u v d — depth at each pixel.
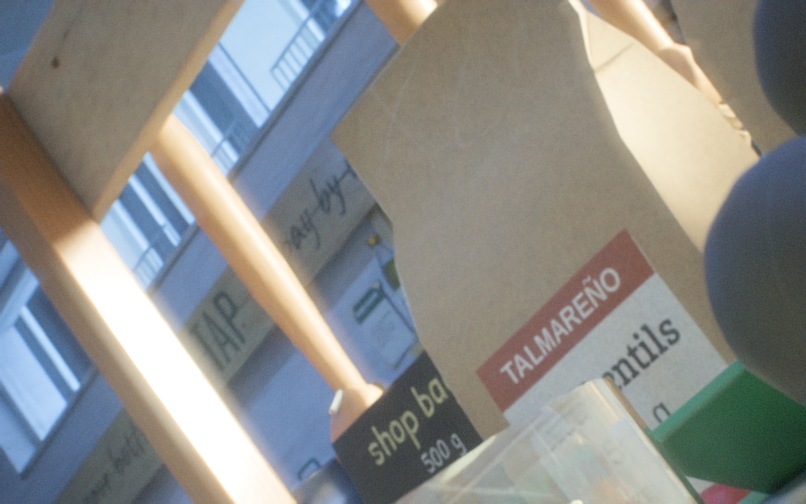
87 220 0.983
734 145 0.546
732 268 0.090
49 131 0.984
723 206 0.092
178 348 0.975
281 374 4.744
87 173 0.977
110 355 0.962
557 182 0.527
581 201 0.522
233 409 4.920
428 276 0.575
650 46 0.773
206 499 0.956
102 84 0.942
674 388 0.522
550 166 0.530
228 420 0.969
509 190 0.544
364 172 0.601
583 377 0.538
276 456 4.881
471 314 0.558
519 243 0.540
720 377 0.328
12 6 4.316
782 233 0.088
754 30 0.105
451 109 0.572
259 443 4.905
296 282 0.981
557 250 0.530
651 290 0.515
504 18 0.549
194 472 0.954
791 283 0.087
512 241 0.541
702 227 0.514
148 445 5.099
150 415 0.960
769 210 0.088
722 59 0.482
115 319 0.961
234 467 0.956
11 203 0.969
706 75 0.489
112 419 5.286
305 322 0.973
